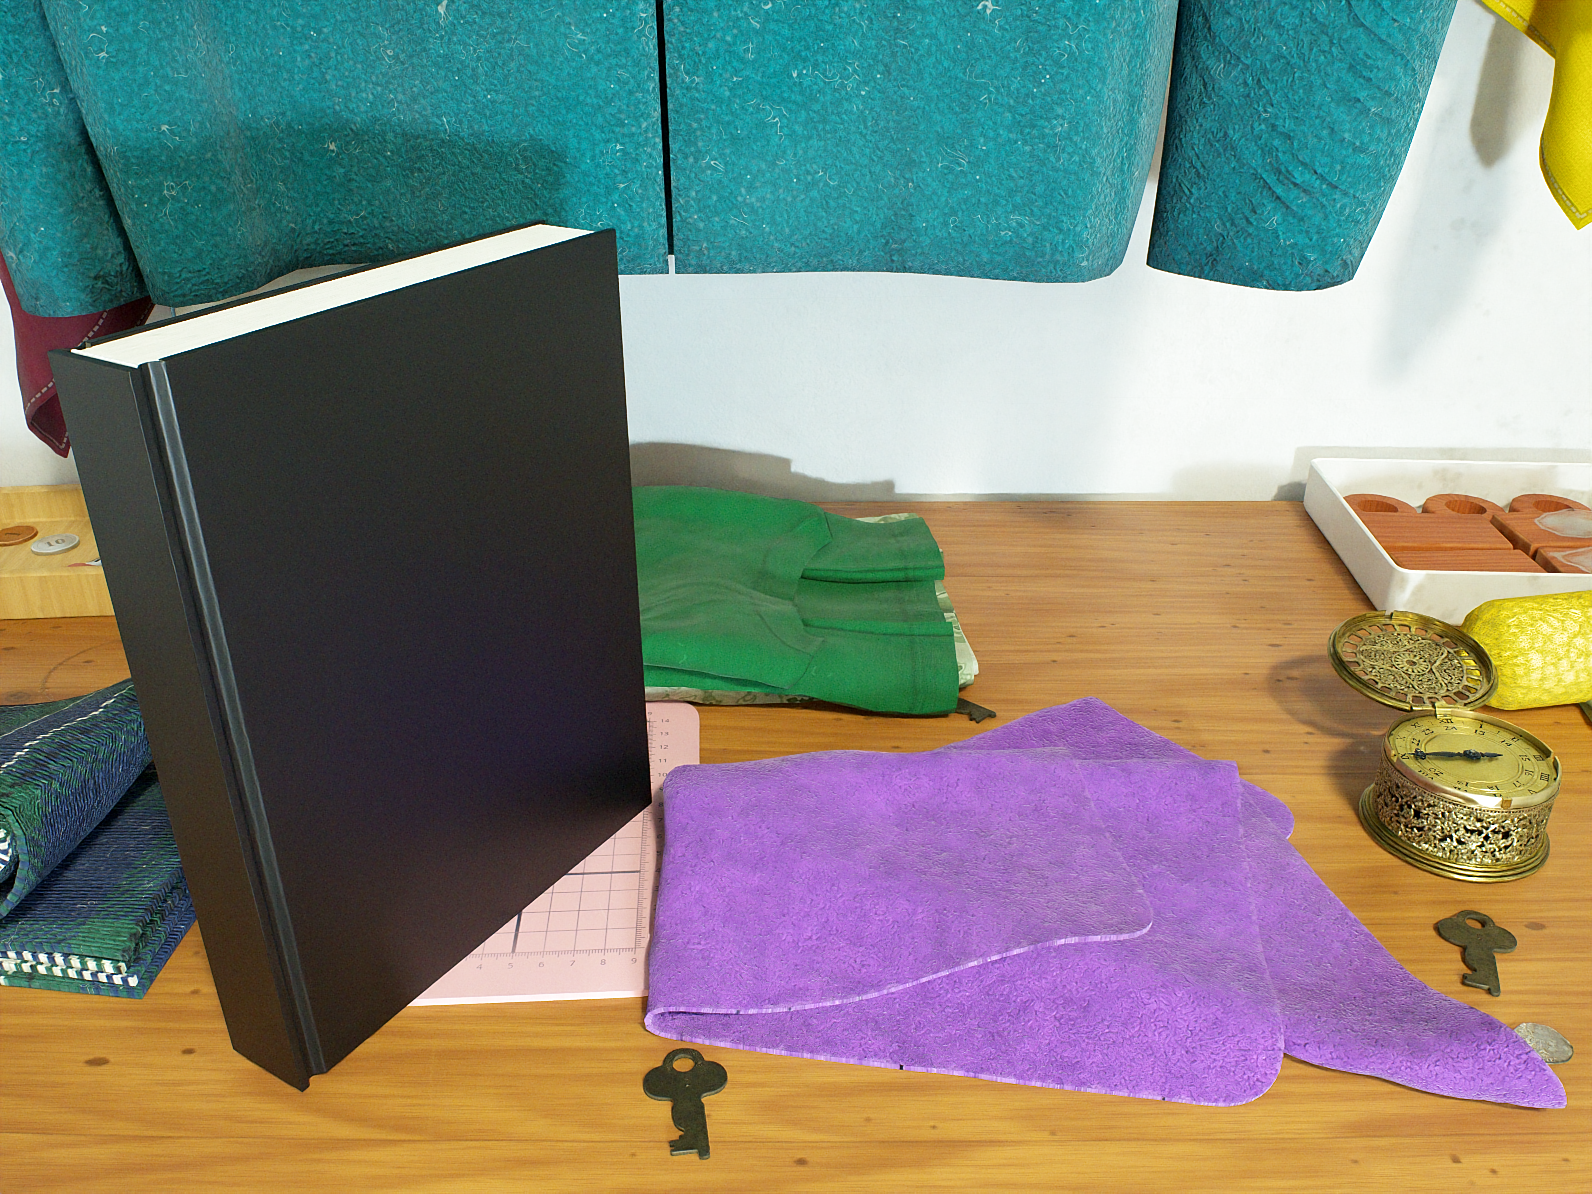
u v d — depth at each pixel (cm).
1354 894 46.6
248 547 32.4
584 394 42.0
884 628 60.1
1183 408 77.4
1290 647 62.4
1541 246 73.0
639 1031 41.1
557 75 49.8
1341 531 70.3
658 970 41.8
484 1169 36.5
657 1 51.6
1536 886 46.8
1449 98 69.5
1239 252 51.3
